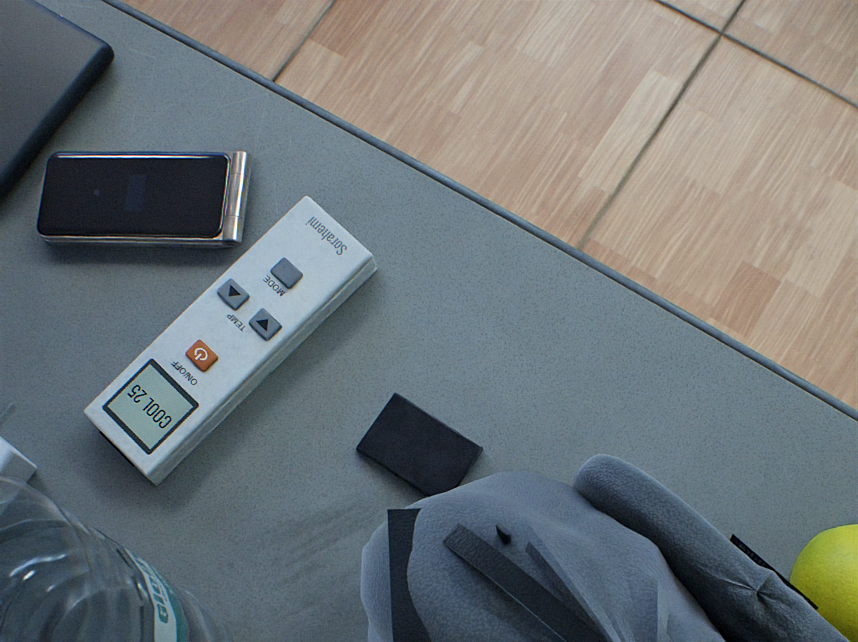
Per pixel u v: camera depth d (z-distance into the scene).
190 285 0.760
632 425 0.740
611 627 0.552
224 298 0.734
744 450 0.736
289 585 0.726
